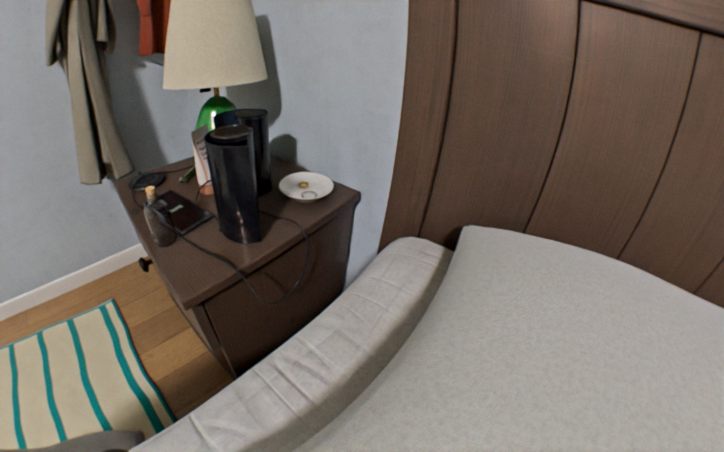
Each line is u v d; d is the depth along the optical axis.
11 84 0.553
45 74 0.640
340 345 0.230
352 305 0.279
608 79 0.173
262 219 0.461
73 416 0.397
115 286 0.934
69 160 0.788
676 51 0.093
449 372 0.113
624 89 0.159
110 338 0.699
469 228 0.293
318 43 0.530
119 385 0.549
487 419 0.073
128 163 0.824
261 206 0.499
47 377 0.476
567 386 0.065
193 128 1.129
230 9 0.445
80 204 0.855
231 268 0.352
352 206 0.567
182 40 0.443
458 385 0.101
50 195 0.753
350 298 0.292
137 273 1.023
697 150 0.093
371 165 0.536
